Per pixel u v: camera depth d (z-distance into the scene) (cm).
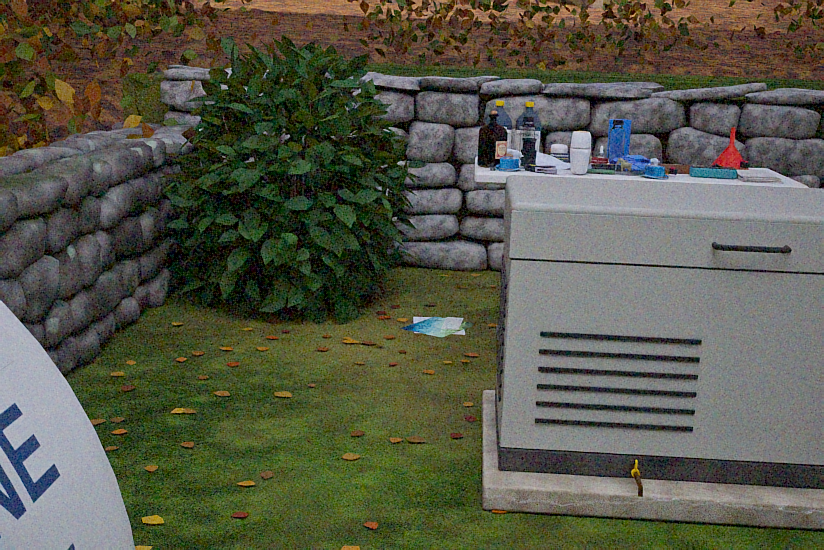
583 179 346.5
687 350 296.7
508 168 421.9
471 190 598.2
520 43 1075.7
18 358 104.8
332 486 311.5
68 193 399.8
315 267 499.9
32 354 107.8
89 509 104.4
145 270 497.6
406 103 591.3
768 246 289.4
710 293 293.2
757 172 427.2
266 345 449.1
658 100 583.6
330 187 568.4
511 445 305.0
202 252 548.5
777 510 293.3
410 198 601.9
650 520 297.3
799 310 292.7
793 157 583.5
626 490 296.7
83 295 413.2
